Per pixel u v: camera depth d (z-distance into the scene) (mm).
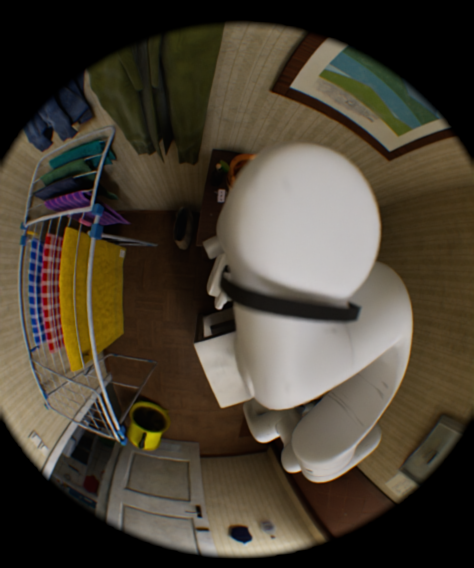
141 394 1256
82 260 425
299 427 144
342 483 400
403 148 190
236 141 443
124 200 893
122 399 1214
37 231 355
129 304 1197
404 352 81
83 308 446
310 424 137
